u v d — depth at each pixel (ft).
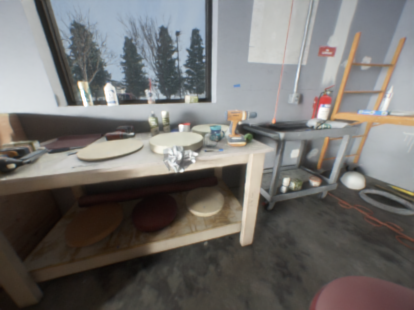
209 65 4.658
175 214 3.595
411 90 5.211
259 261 3.222
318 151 6.564
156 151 2.568
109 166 2.083
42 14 3.400
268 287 2.775
